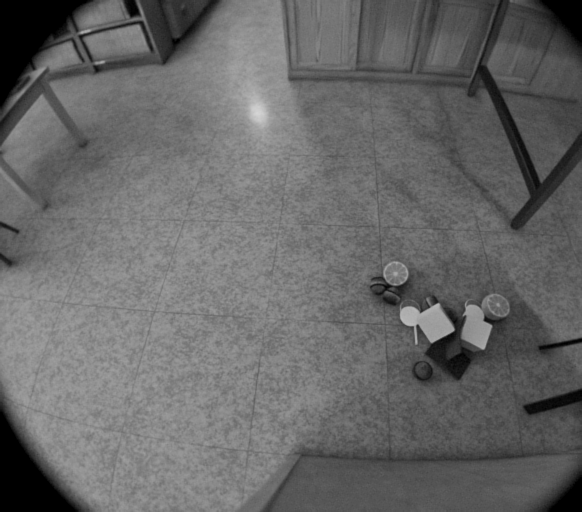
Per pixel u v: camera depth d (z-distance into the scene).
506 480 0.488
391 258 1.249
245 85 1.936
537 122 1.705
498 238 1.285
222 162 1.564
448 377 1.009
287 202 1.415
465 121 1.698
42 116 1.936
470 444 0.899
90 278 1.239
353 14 1.576
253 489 0.858
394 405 0.972
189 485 0.861
